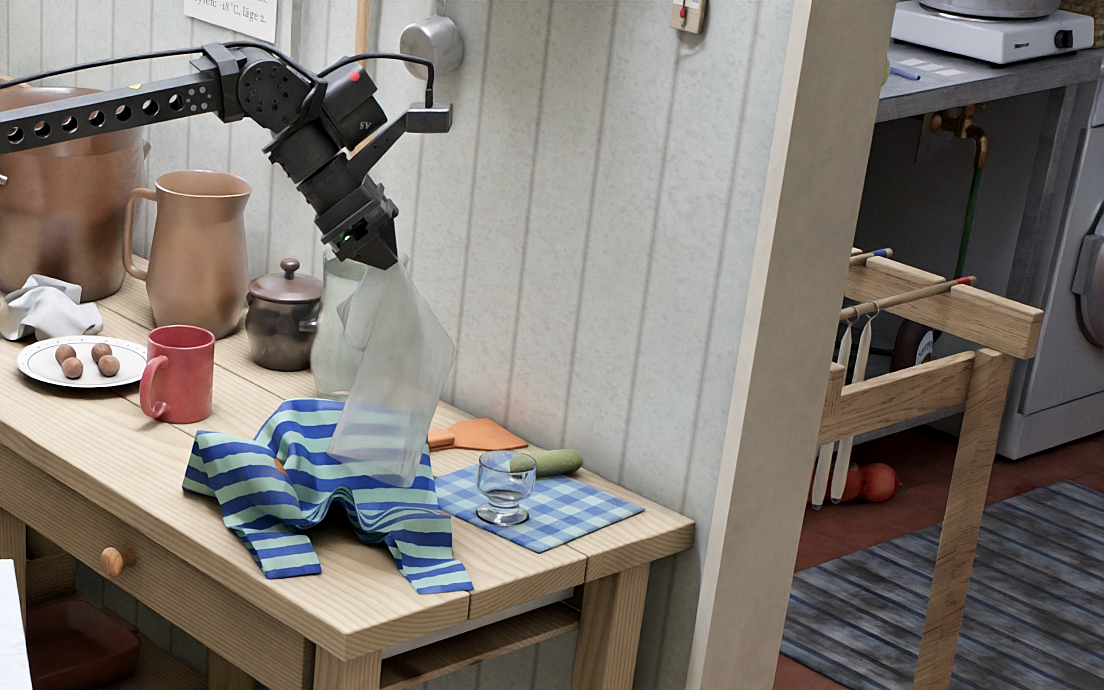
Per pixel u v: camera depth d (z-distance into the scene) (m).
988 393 2.679
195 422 2.639
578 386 2.523
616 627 2.462
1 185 2.924
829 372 2.364
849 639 3.881
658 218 2.359
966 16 4.094
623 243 2.410
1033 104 4.360
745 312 2.272
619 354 2.457
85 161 2.892
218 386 2.746
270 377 2.778
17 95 3.049
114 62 2.160
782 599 2.485
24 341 2.877
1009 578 4.117
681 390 2.393
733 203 2.269
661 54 2.299
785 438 2.366
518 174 2.518
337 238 2.185
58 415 2.649
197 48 2.164
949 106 3.946
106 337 2.839
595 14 2.361
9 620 2.425
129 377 2.735
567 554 2.335
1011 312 2.637
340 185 2.184
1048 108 4.228
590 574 2.348
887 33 2.193
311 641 2.266
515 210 2.537
